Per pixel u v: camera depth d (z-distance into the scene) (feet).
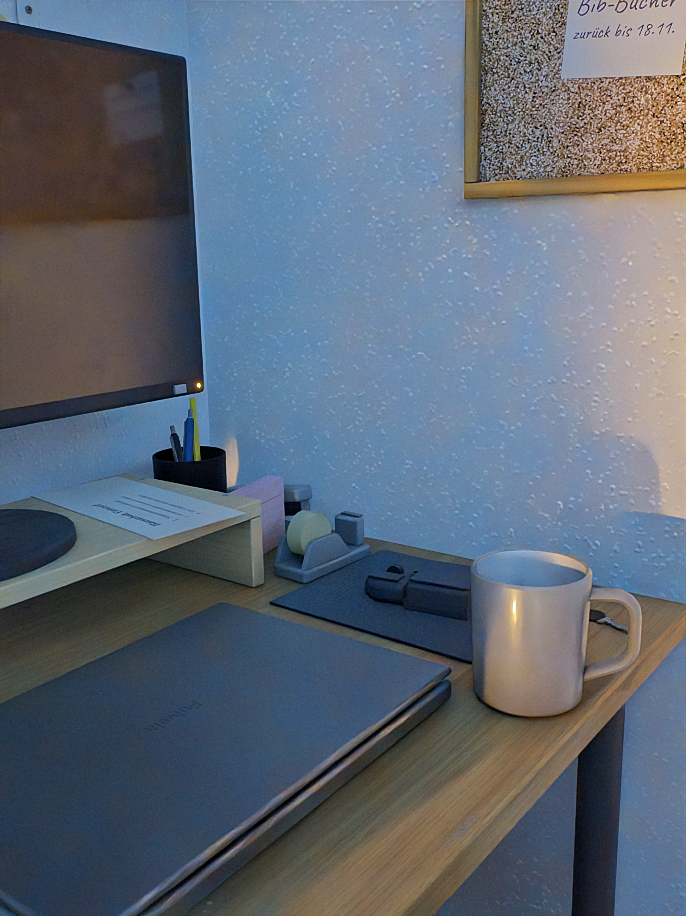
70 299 2.423
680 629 2.596
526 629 1.991
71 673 2.116
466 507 3.158
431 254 3.050
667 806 2.918
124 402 2.609
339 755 1.766
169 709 1.941
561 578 2.189
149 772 1.708
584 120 2.620
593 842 2.770
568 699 2.054
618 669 2.063
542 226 2.798
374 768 1.870
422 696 2.042
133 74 2.493
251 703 1.959
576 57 2.597
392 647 2.431
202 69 3.497
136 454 3.551
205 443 3.846
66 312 2.418
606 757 2.700
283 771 1.702
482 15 2.743
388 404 3.273
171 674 2.100
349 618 2.602
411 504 3.297
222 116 3.482
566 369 2.840
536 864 3.270
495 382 2.998
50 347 2.393
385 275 3.176
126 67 2.472
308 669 2.111
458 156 2.922
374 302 3.225
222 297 3.663
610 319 2.726
